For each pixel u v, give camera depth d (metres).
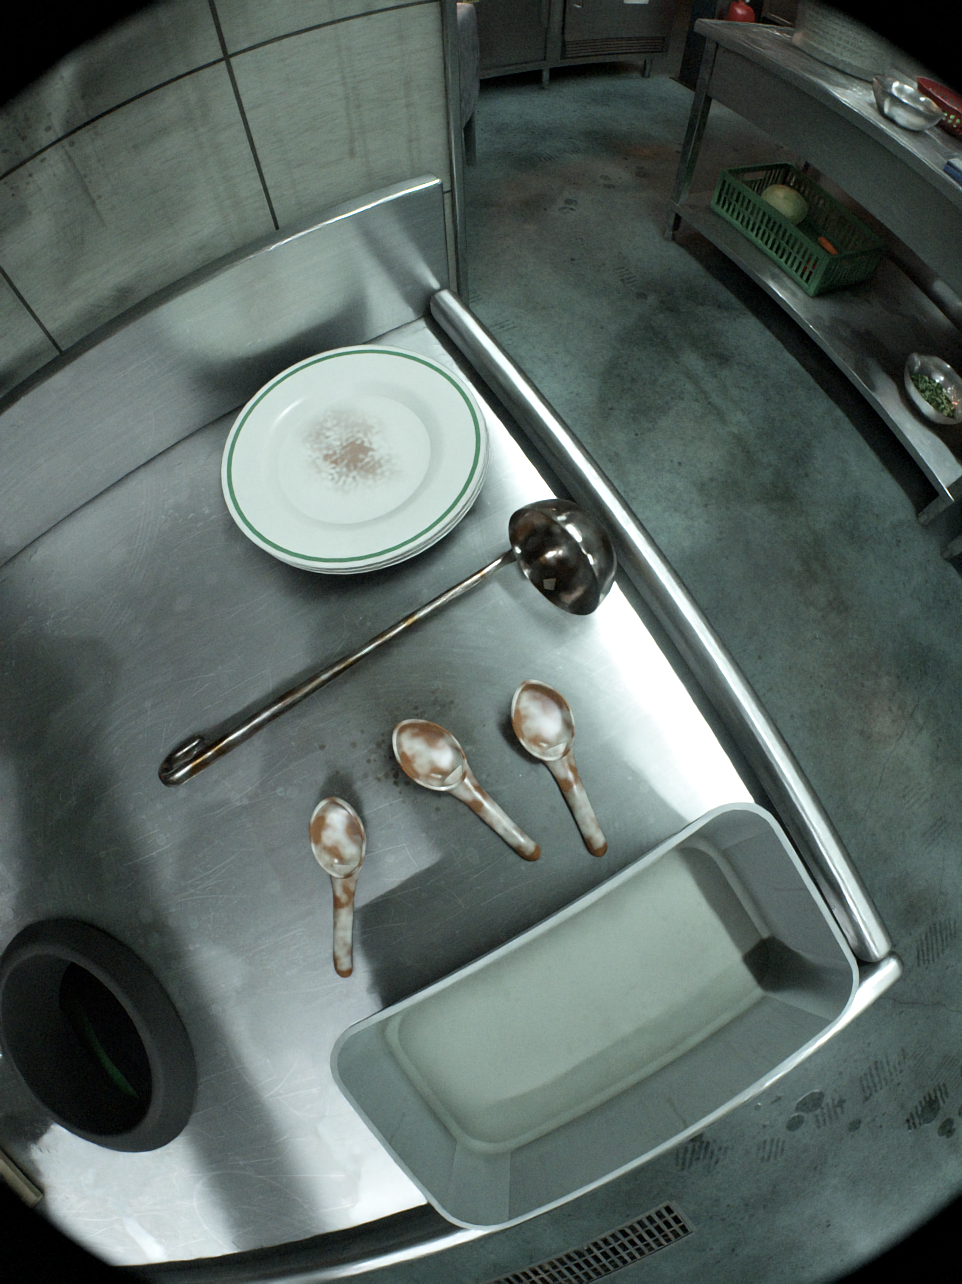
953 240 0.888
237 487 0.485
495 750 0.463
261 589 0.499
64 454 0.458
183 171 0.320
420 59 0.322
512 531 0.478
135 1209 0.337
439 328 0.573
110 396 0.441
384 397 0.529
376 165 0.404
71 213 0.292
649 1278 0.936
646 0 1.670
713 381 1.595
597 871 0.438
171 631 0.489
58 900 0.424
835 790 1.290
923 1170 0.965
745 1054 0.337
